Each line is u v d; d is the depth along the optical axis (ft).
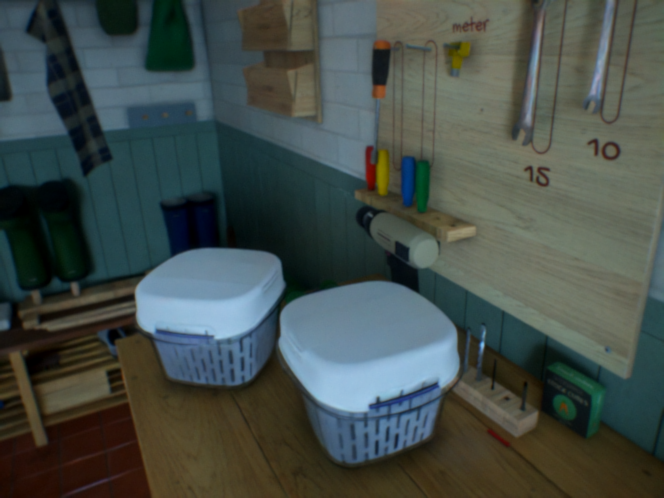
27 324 6.467
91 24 6.596
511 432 2.404
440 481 2.170
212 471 2.267
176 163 7.597
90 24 6.591
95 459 6.420
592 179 2.224
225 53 6.574
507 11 2.450
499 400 2.483
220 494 2.150
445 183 3.112
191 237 8.045
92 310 6.728
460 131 2.904
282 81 4.531
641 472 2.175
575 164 2.285
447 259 3.241
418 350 2.055
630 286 2.165
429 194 3.275
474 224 2.953
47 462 6.404
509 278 2.789
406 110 3.316
